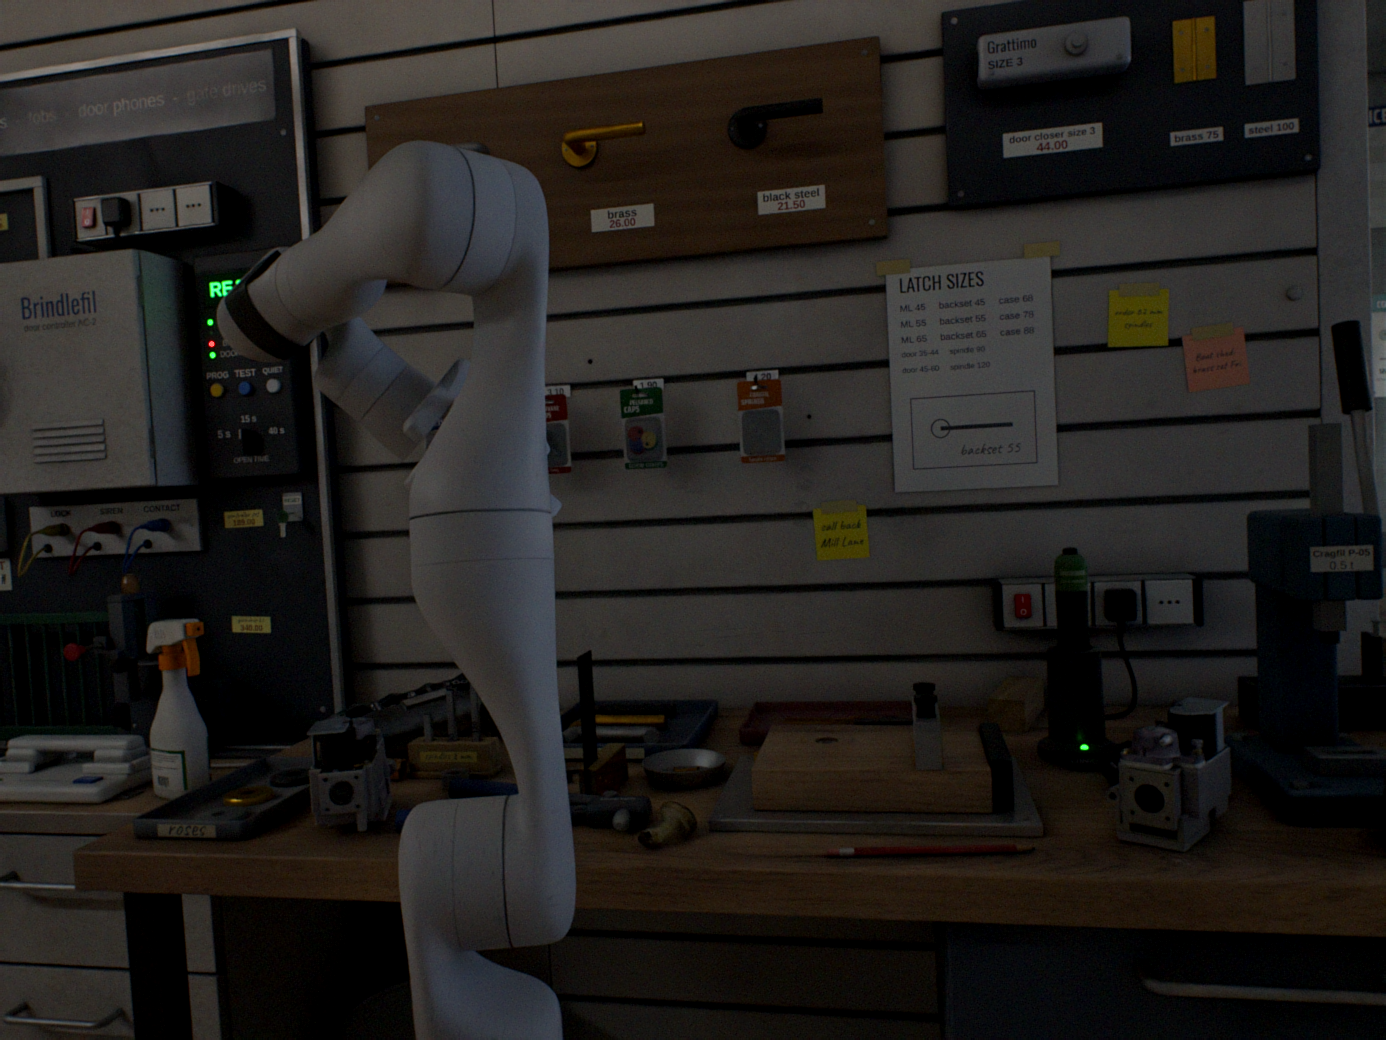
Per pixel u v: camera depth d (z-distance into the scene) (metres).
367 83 1.564
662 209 1.462
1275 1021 0.845
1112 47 1.297
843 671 1.469
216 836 1.040
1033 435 1.398
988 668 1.428
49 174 1.635
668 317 1.491
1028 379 1.395
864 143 1.402
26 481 1.547
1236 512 1.355
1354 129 1.303
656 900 0.914
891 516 1.444
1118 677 1.395
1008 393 1.401
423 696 1.325
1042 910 0.848
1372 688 1.212
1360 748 0.987
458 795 1.121
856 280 1.435
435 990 0.631
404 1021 1.538
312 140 1.572
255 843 1.028
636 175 1.467
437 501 0.651
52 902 1.320
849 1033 1.496
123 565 1.538
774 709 1.432
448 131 1.519
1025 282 1.389
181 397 1.576
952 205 1.386
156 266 1.534
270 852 1.000
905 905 0.870
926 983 1.469
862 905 0.878
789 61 1.416
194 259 1.559
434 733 1.311
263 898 1.373
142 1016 1.075
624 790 1.136
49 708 1.611
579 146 1.449
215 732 1.572
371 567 1.606
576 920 1.570
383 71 1.558
